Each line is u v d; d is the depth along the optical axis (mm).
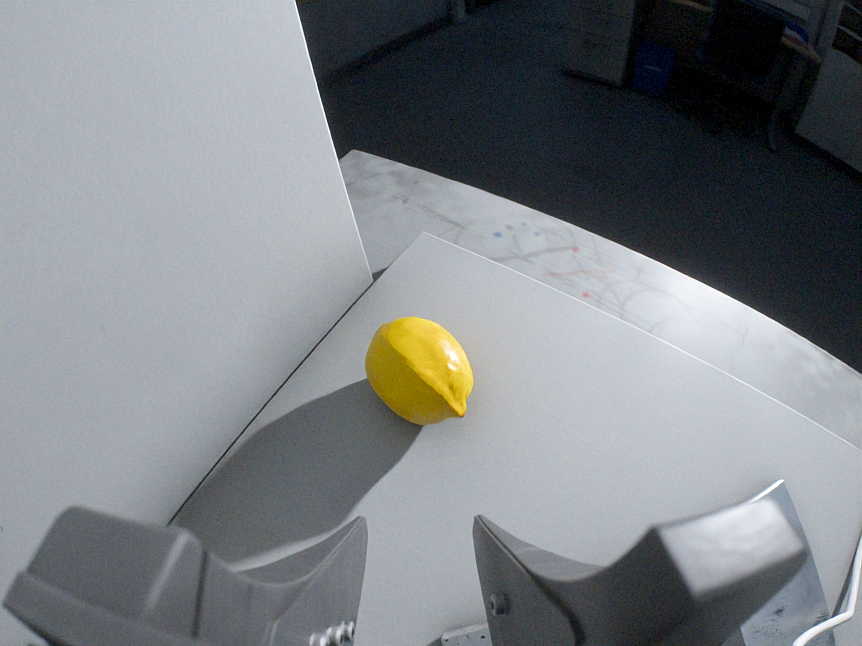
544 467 212
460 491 209
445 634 159
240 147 154
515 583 79
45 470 119
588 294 305
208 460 218
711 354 265
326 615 75
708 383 228
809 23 1461
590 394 234
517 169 1806
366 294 291
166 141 124
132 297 139
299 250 216
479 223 358
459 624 168
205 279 169
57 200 96
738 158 1829
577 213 1610
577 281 313
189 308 168
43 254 98
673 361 240
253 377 227
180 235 148
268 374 238
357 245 261
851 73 1304
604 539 185
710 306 288
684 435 212
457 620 170
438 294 286
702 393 225
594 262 323
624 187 1695
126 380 149
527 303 275
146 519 185
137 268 136
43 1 57
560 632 52
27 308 98
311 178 199
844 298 1248
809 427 198
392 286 293
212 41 117
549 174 1771
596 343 253
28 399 106
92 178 105
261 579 59
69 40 73
